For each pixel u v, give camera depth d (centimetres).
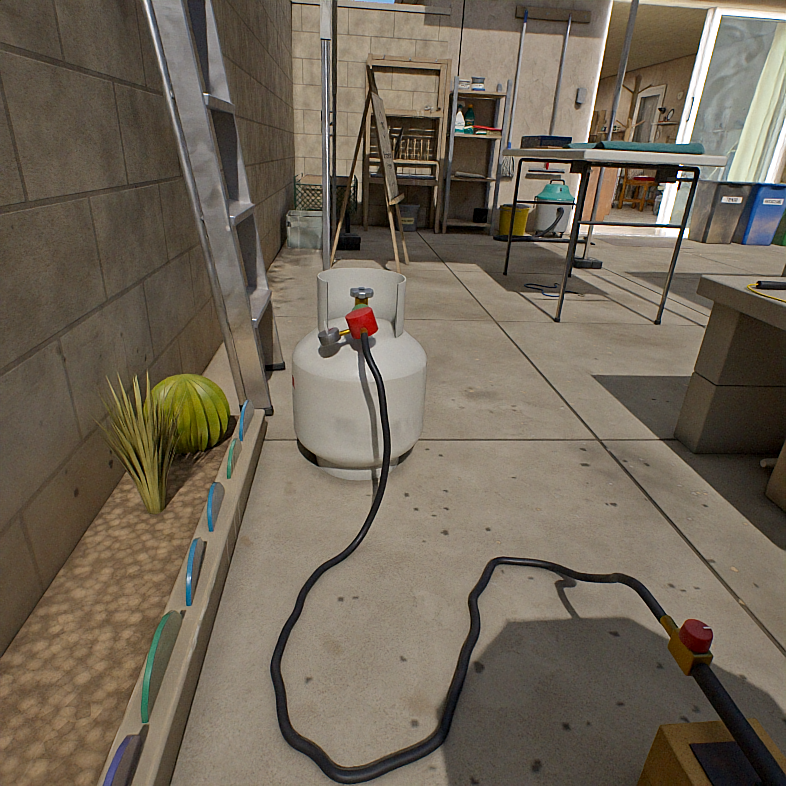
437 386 174.4
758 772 49.6
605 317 261.3
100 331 101.0
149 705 62.9
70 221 89.6
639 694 76.7
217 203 124.8
